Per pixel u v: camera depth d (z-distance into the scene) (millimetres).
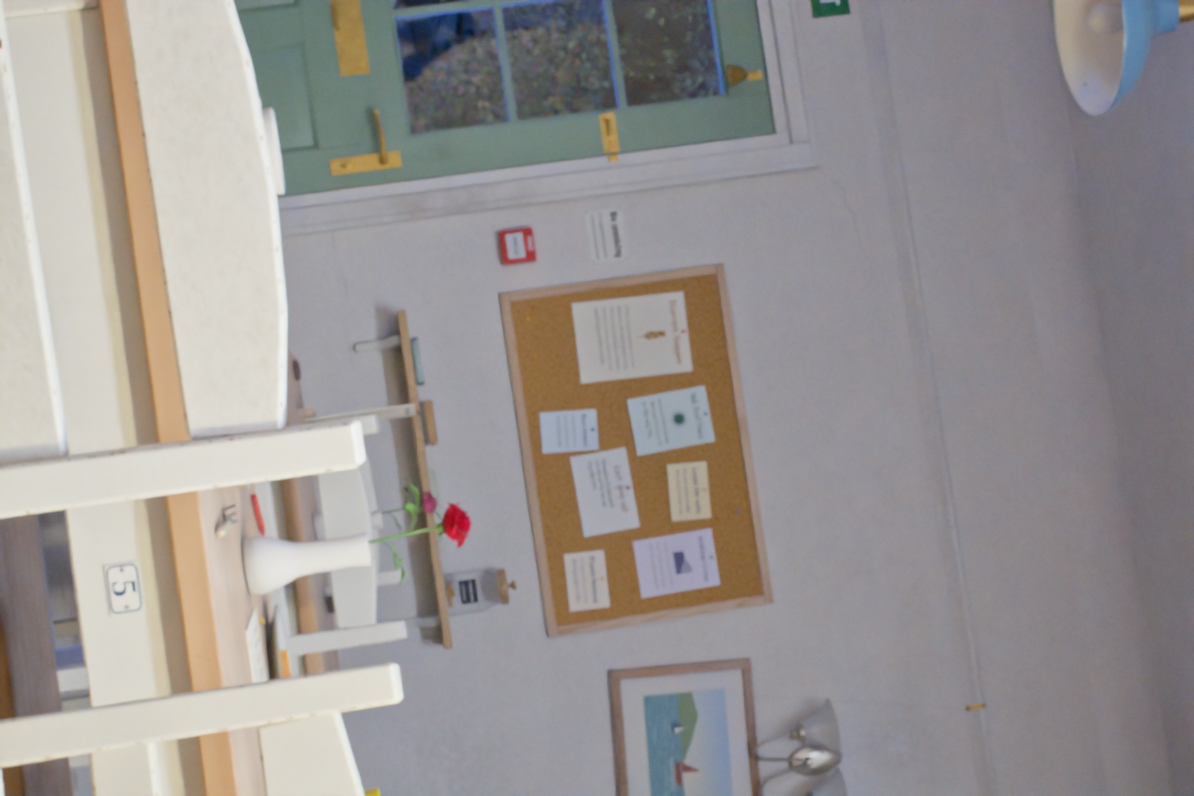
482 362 5278
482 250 5295
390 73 5300
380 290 5262
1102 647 5397
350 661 5198
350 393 5238
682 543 5290
